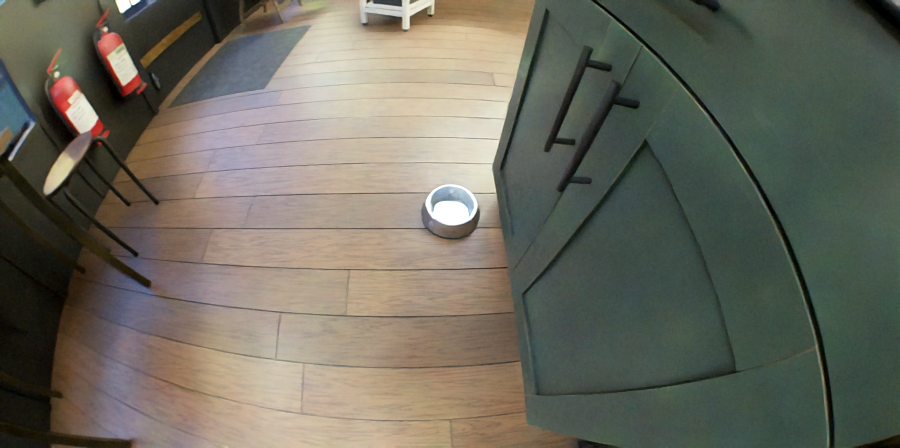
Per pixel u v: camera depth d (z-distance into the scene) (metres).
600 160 0.337
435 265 0.854
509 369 0.712
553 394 0.460
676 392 0.188
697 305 0.191
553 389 0.463
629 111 0.271
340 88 1.284
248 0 1.618
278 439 0.539
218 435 0.500
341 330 0.724
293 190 0.946
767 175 0.122
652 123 0.237
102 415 0.369
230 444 0.496
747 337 0.130
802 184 0.095
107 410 0.390
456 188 0.950
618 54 0.273
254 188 0.935
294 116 1.157
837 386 0.051
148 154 0.985
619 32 0.262
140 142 1.027
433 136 1.141
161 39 1.037
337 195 0.952
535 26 0.504
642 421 0.223
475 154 1.107
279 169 0.991
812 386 0.069
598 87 0.325
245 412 0.557
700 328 0.184
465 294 0.815
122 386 0.463
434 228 0.892
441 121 1.195
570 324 0.425
